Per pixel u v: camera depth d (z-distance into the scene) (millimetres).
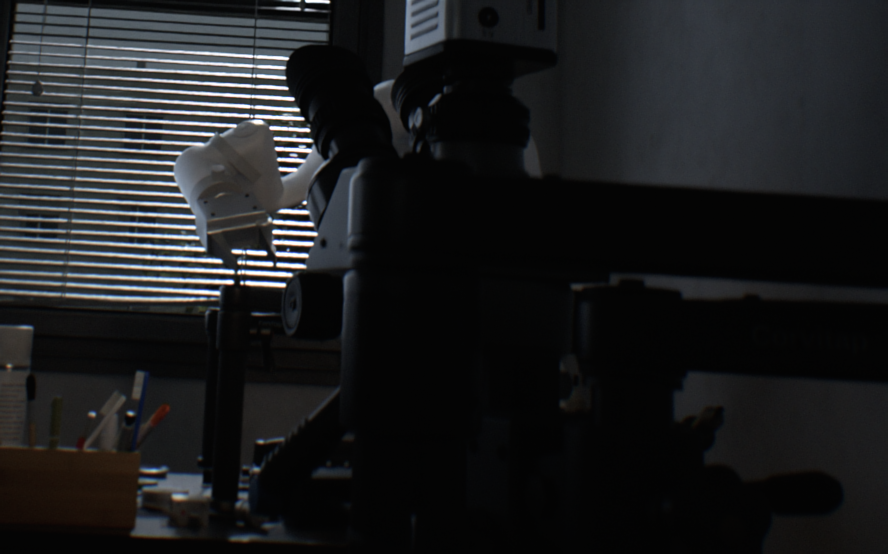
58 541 1553
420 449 417
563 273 667
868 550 1518
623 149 2485
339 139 754
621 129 2505
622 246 435
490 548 405
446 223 430
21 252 2808
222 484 1746
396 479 416
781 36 1835
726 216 441
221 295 1806
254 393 2778
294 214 2856
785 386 1754
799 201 446
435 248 428
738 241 440
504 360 619
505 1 682
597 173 2637
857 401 1564
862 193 1584
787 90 1805
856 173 1602
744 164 1931
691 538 474
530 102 2944
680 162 2188
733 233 440
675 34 2249
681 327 519
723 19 2045
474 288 432
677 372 529
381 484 418
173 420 2758
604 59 2639
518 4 684
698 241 438
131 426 1644
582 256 433
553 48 686
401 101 816
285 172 2873
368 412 420
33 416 1634
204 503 1660
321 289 667
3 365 1856
